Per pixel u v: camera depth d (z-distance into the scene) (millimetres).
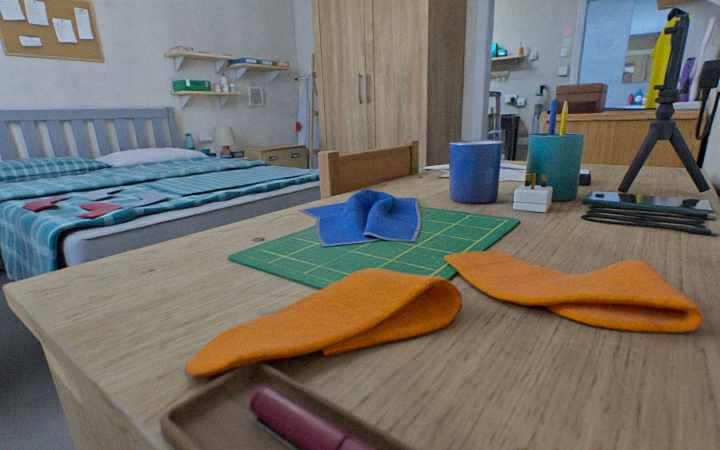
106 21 2815
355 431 170
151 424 186
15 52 2451
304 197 1972
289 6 4065
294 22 4139
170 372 224
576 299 265
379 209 509
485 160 577
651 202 541
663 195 618
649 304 249
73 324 282
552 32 4427
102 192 1732
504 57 4660
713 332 245
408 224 488
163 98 3211
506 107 4943
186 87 3156
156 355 241
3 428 1172
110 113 2878
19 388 1349
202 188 1771
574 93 1288
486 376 212
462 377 212
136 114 3018
